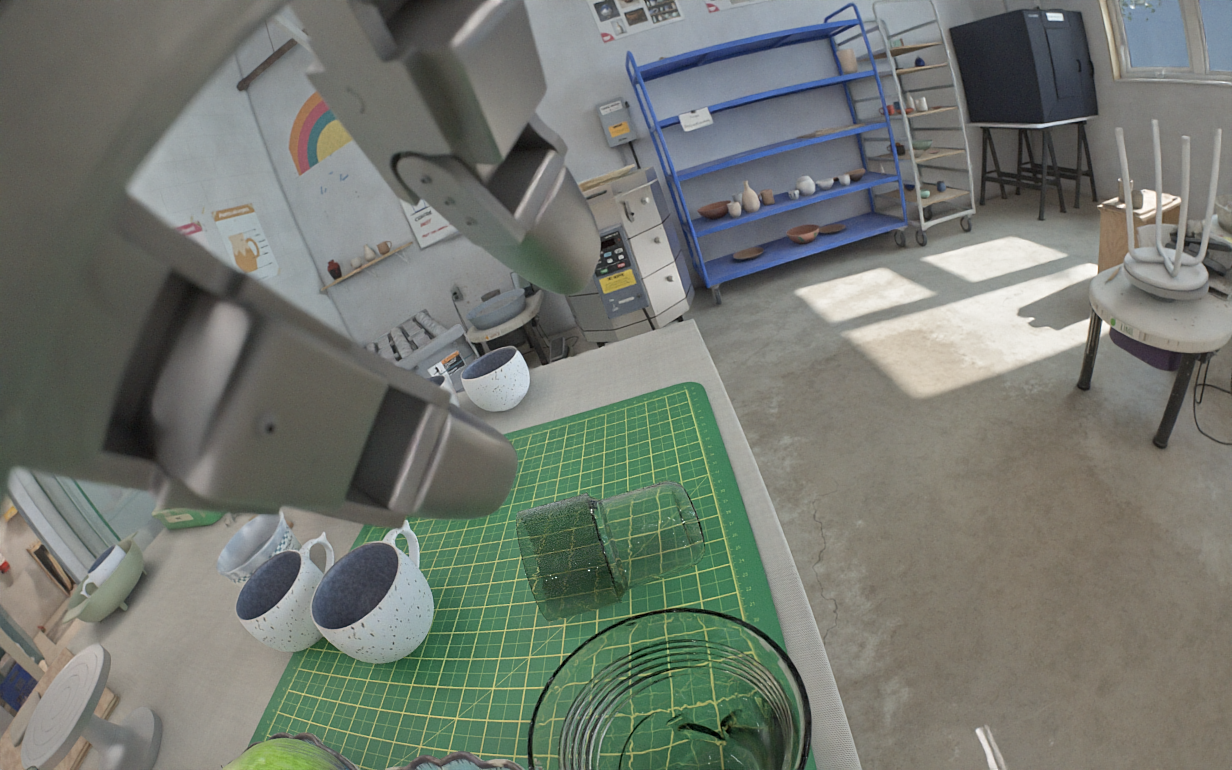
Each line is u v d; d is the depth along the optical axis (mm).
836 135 2373
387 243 3301
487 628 290
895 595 842
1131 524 550
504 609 305
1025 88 1846
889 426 1366
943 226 2730
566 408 581
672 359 598
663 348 639
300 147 2934
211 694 248
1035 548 709
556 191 85
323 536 376
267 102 2741
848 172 2678
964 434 1158
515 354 617
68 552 875
